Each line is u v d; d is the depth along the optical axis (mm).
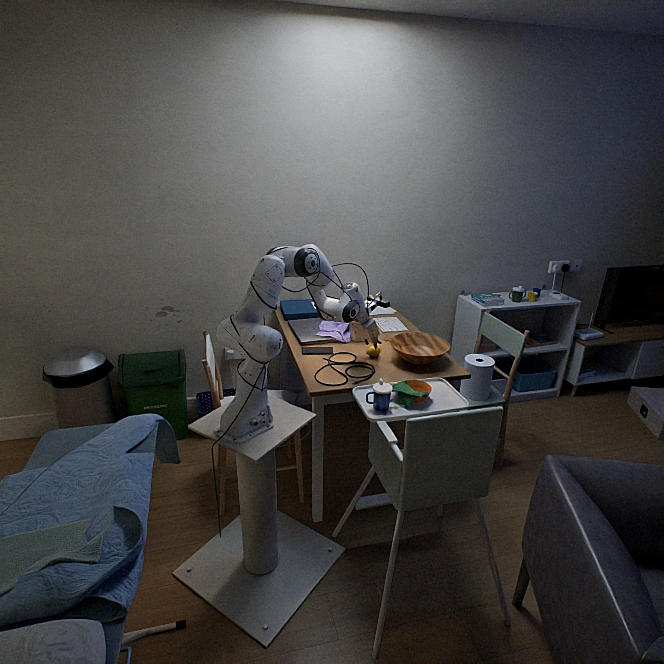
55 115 2211
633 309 3331
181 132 2370
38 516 1072
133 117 2293
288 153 2537
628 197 3196
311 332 2401
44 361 2640
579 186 3067
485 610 1774
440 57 2542
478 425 1466
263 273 1531
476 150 2797
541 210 3066
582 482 1461
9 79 2117
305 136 2526
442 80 2592
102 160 2331
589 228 3214
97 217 2424
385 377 1992
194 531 2116
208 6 2197
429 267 3021
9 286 2446
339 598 1812
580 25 2611
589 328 3280
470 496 1584
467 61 2586
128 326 2682
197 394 2889
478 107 2700
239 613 1735
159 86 2271
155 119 2320
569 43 2689
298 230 2714
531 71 2696
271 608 1756
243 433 1572
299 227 2709
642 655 926
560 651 1256
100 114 2255
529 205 3029
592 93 2841
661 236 3398
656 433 2864
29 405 2715
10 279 2434
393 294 3031
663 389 3164
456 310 3163
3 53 2076
